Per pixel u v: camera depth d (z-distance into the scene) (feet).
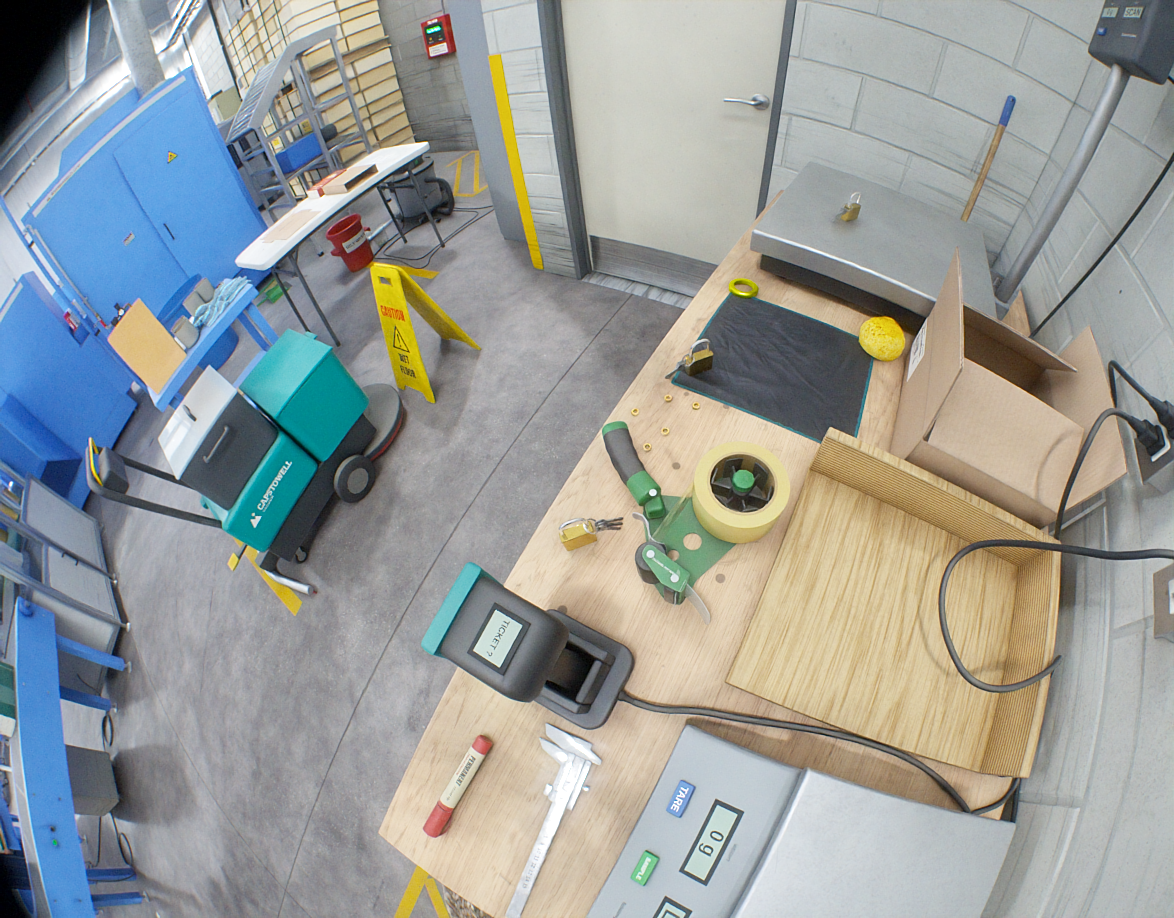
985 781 1.262
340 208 4.806
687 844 1.050
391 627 4.255
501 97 4.031
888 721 1.364
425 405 5.636
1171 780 0.554
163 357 2.532
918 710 1.377
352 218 6.784
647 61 3.447
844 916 0.809
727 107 3.734
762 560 1.673
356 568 4.532
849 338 2.241
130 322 1.885
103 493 1.446
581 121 4.442
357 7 4.705
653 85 3.729
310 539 4.658
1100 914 0.490
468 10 3.189
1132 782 0.706
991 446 1.416
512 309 6.532
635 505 1.761
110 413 4.832
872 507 1.742
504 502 4.994
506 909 1.047
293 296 7.279
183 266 4.853
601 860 1.170
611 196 5.465
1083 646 1.274
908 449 1.604
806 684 1.431
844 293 2.261
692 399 2.005
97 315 2.820
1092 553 0.904
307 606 4.256
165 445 2.447
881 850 0.897
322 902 2.567
